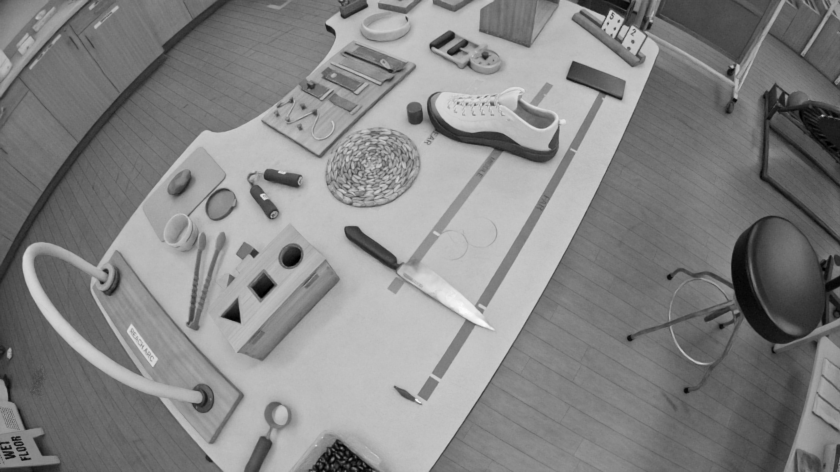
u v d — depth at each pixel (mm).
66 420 1202
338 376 622
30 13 1206
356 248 714
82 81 1628
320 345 643
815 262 748
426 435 581
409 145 797
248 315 570
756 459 1103
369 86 866
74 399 1252
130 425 1230
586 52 931
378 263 701
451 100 779
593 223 1557
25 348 1341
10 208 1441
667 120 1795
